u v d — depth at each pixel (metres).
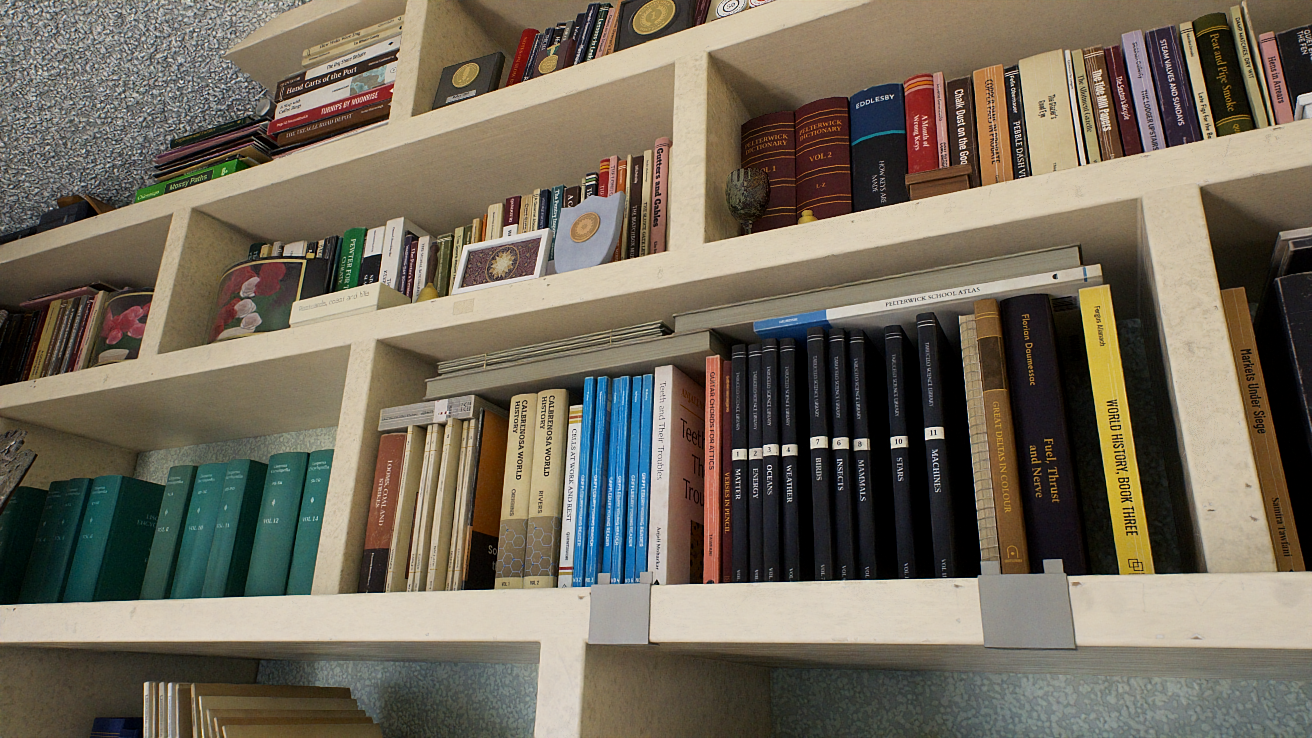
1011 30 1.065
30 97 1.618
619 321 1.130
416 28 1.399
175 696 1.079
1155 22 1.047
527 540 1.021
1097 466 1.039
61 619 1.068
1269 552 0.692
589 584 0.955
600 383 1.033
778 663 1.003
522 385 1.092
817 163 1.103
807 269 0.978
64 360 1.723
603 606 0.750
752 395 0.951
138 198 1.665
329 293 1.442
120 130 1.725
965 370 0.865
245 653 1.244
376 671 1.409
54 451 1.714
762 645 0.715
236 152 1.576
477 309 1.149
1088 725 0.963
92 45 1.562
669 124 1.257
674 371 1.015
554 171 1.379
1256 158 0.787
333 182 1.433
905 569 0.828
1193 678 0.935
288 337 1.299
